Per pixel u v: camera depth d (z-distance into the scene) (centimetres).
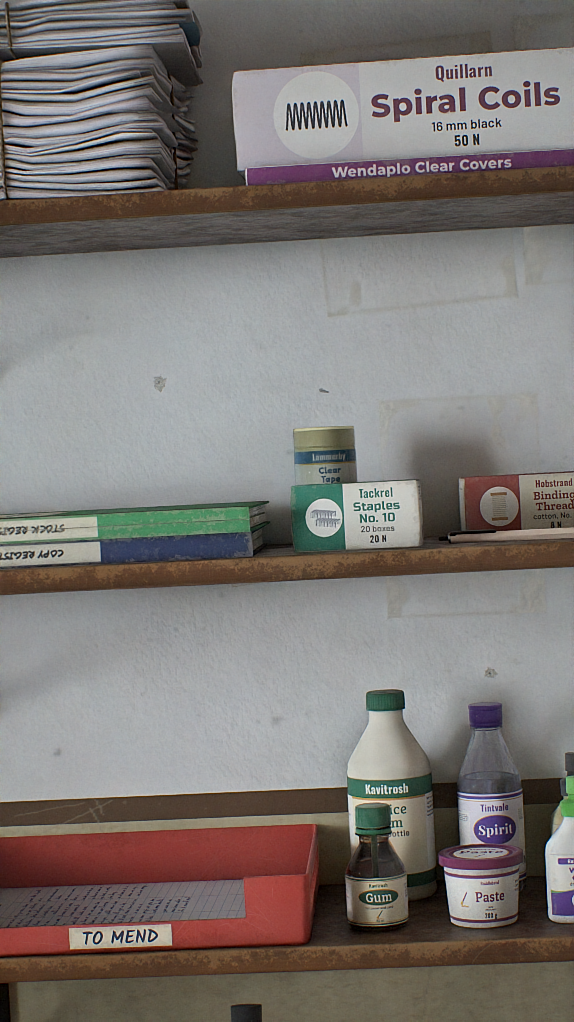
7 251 194.2
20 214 173.7
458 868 177.5
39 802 201.6
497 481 187.5
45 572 174.6
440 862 179.7
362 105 175.2
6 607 201.2
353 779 190.7
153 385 199.6
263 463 199.2
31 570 174.7
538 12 196.3
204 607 200.0
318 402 198.7
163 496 199.9
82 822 201.4
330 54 197.6
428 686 199.0
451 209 179.4
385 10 197.2
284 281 198.6
